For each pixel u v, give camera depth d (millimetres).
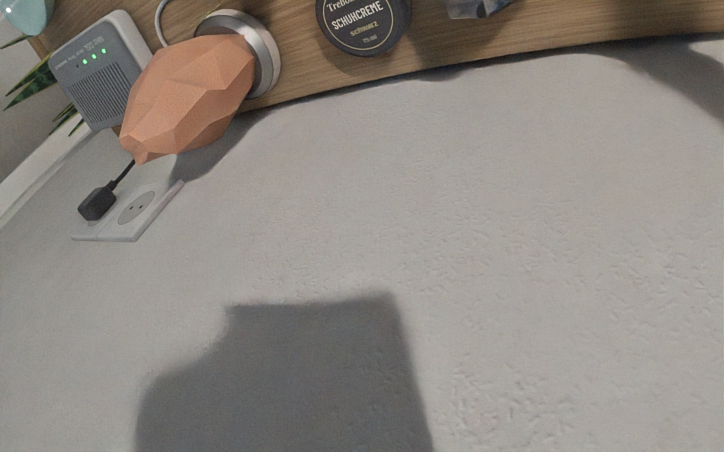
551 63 296
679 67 229
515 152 235
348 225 248
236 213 317
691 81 214
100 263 364
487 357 152
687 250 143
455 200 226
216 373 202
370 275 211
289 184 315
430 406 147
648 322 132
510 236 192
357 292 206
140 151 294
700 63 223
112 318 282
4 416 248
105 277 337
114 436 194
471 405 141
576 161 209
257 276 248
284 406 172
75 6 419
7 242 643
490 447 127
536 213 195
